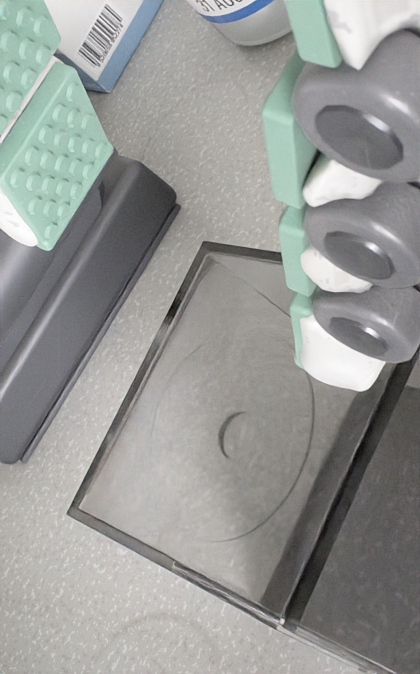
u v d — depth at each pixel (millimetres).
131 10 505
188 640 325
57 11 484
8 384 403
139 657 335
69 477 398
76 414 413
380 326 137
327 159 112
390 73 93
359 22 89
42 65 163
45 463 412
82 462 397
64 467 403
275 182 118
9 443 410
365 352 146
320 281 135
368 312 137
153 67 493
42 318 405
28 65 161
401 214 115
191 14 492
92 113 182
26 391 408
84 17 492
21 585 388
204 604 327
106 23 499
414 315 139
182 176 439
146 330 408
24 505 408
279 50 433
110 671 340
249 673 305
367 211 115
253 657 306
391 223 115
